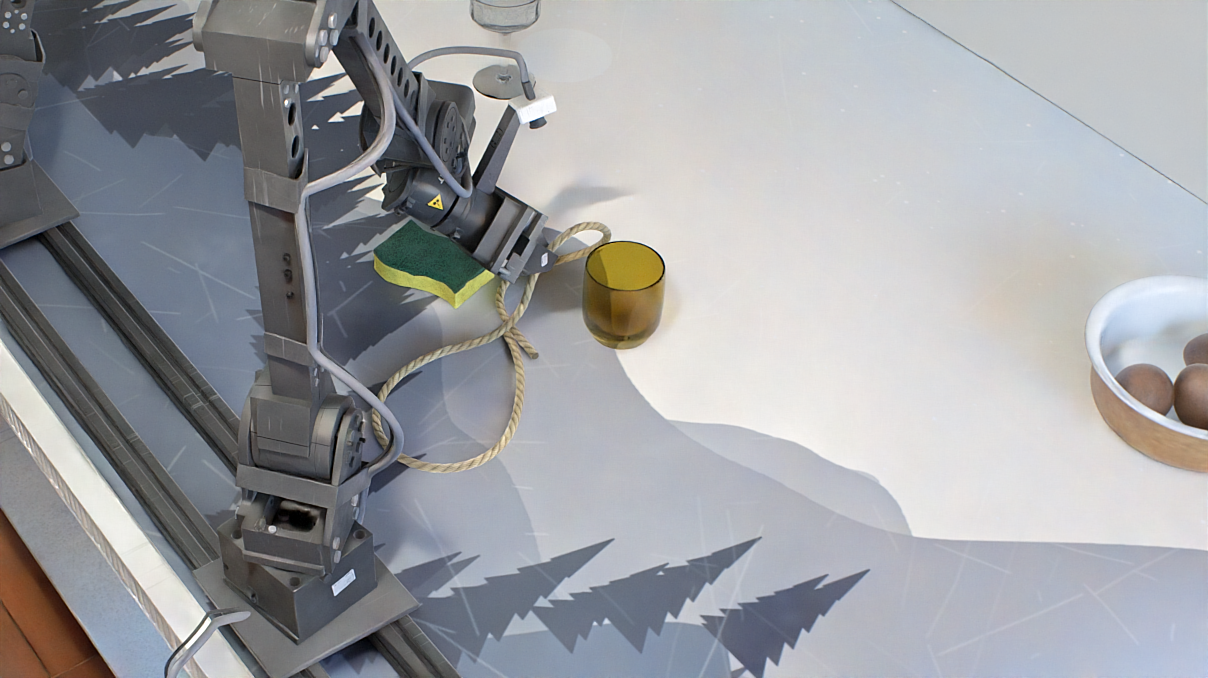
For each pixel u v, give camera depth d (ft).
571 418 5.448
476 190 5.309
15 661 8.310
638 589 4.973
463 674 4.772
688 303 5.816
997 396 5.502
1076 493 5.210
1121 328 5.537
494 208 5.325
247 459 4.499
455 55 6.845
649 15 7.040
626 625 4.884
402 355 5.652
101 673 8.259
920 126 6.507
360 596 4.793
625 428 5.416
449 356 5.647
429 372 5.596
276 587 4.603
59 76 6.783
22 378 5.610
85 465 5.340
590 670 4.778
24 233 5.917
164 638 5.045
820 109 6.582
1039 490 5.221
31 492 8.036
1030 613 4.895
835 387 5.535
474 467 5.307
